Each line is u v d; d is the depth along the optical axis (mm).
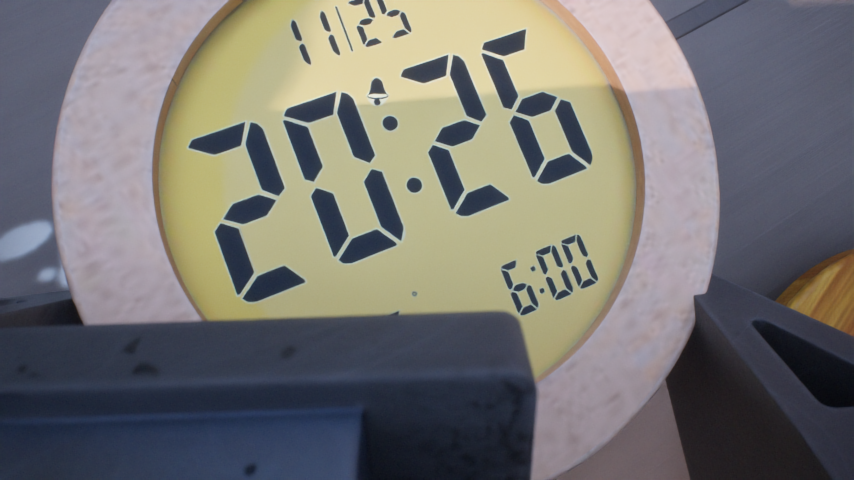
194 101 89
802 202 155
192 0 87
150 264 80
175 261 85
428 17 97
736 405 79
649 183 93
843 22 167
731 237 150
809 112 160
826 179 157
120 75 84
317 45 93
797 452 66
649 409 140
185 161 87
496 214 93
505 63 97
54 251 126
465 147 94
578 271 94
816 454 63
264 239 87
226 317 85
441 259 91
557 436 85
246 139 89
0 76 130
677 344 90
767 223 153
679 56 98
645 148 94
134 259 80
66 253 79
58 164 81
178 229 85
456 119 95
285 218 88
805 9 165
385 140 92
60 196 80
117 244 80
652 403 140
